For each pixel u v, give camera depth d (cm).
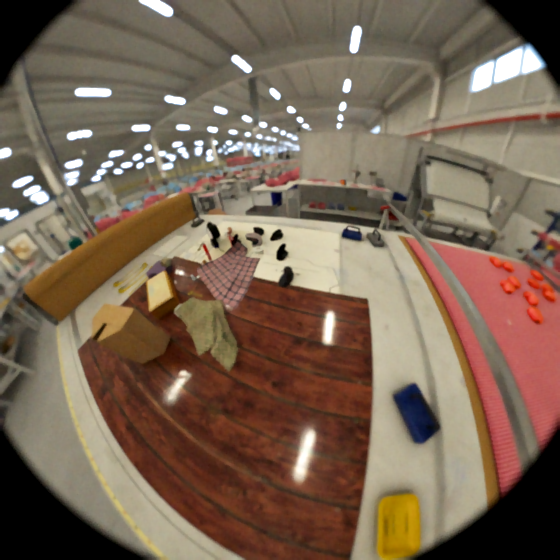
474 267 55.3
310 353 40.1
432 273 58.2
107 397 22.6
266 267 75.3
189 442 19.7
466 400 16.7
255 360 39.4
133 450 14.1
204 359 39.1
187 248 98.2
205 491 11.3
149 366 34.6
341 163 282.3
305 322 49.1
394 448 15.8
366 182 286.6
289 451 19.7
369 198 305.7
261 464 17.4
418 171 222.5
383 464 13.8
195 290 64.3
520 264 45.3
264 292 61.7
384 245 83.7
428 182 187.9
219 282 67.8
